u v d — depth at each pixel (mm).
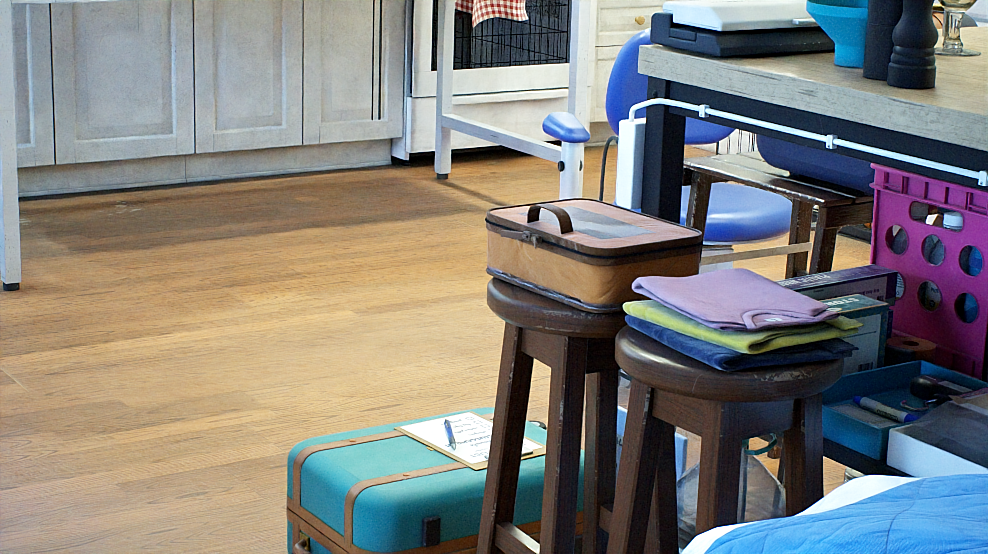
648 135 2453
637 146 2459
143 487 3248
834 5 2349
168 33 5608
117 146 5594
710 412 1995
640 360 2002
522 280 2260
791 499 2098
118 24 5507
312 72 5903
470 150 6345
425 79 6085
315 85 5920
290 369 3949
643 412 2087
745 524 867
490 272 2316
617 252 2144
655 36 2412
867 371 2380
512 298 2221
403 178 6009
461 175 6089
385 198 5695
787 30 2392
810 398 2059
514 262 2269
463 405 3748
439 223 5377
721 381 1950
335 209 5518
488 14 6117
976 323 2476
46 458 3375
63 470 3318
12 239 4469
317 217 5404
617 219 2287
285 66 5846
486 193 5817
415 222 5380
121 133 5598
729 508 2009
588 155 6516
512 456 2370
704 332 1971
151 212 5398
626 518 2124
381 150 6207
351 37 5954
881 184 2589
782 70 2234
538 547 2317
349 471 2771
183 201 5559
